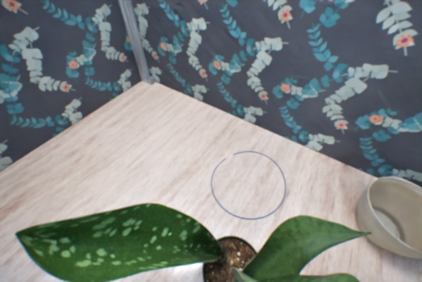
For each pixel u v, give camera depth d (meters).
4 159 0.552
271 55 0.507
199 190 0.532
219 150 0.623
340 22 0.390
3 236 0.448
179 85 0.789
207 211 0.495
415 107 0.412
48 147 0.616
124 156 0.600
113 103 0.762
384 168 0.538
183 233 0.263
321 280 0.185
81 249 0.170
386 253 0.441
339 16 0.385
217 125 0.696
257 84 0.586
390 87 0.413
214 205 0.505
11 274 0.402
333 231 0.205
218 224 0.475
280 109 0.599
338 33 0.402
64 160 0.586
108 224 0.181
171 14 0.593
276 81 0.547
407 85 0.396
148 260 0.203
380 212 0.499
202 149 0.624
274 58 0.508
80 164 0.578
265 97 0.601
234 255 0.354
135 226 0.207
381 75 0.408
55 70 0.568
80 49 0.601
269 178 0.560
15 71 0.494
